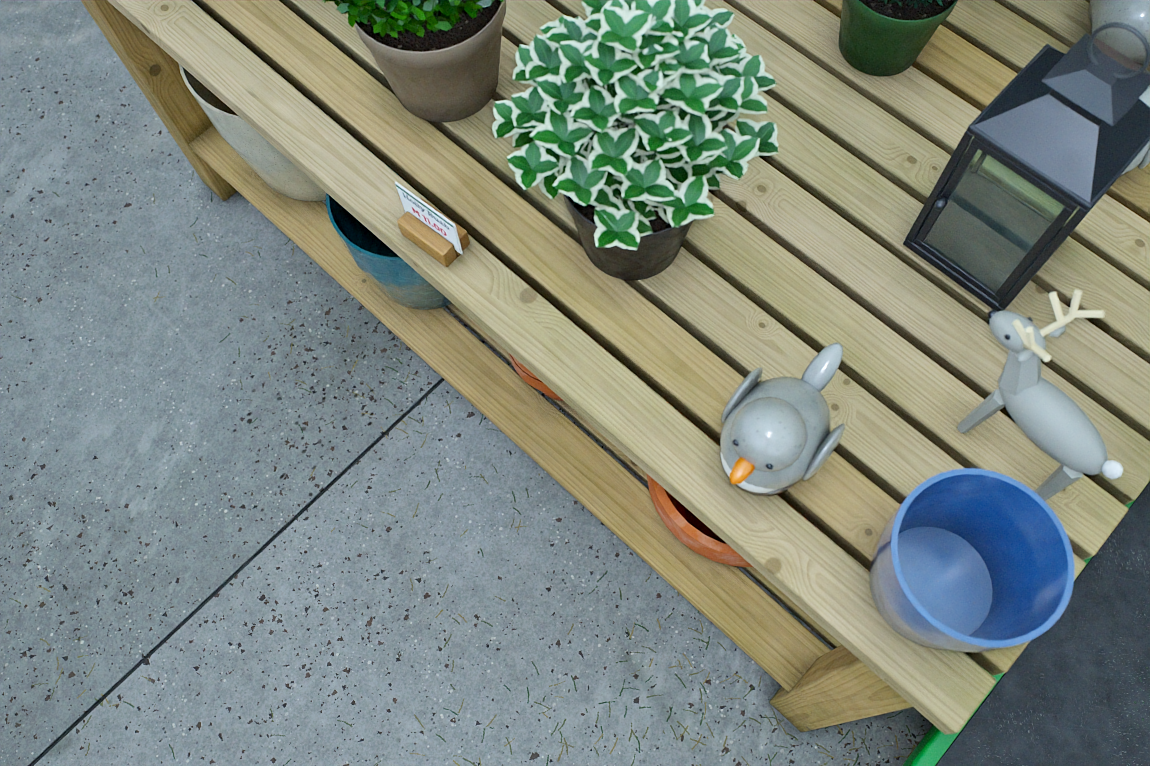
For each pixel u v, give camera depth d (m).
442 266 1.067
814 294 1.047
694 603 1.450
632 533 1.491
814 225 1.079
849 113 1.135
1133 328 1.026
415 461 1.739
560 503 1.706
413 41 1.015
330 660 1.612
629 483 1.520
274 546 1.685
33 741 1.571
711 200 1.093
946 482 0.845
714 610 1.445
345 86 1.162
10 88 2.067
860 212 1.084
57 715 1.586
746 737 1.556
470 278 1.061
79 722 1.586
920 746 1.385
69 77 2.075
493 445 1.748
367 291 1.655
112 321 1.855
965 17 1.185
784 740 1.553
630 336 1.032
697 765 1.541
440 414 1.772
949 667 0.900
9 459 1.753
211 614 1.643
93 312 1.862
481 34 1.009
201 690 1.597
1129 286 1.044
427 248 1.057
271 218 1.713
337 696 1.590
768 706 1.573
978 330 1.028
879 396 1.016
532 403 1.574
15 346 1.838
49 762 1.559
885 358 1.017
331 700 1.588
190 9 1.210
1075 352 1.017
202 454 1.751
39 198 1.962
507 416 1.566
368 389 1.793
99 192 1.965
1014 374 0.864
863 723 1.561
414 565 1.669
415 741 1.562
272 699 1.590
